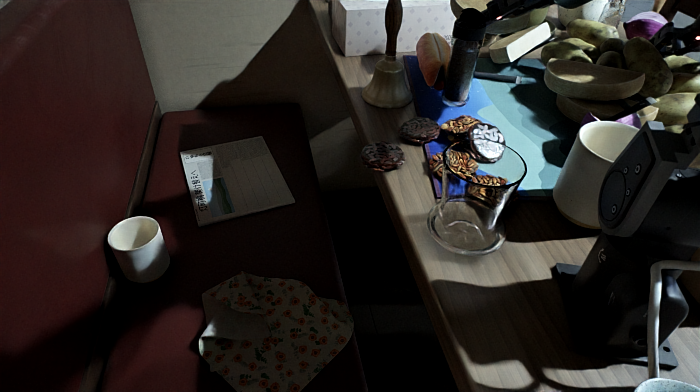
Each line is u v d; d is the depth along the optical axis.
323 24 0.958
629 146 0.333
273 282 0.760
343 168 1.504
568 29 0.906
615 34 0.856
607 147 0.493
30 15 0.592
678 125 0.565
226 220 0.904
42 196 0.548
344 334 0.704
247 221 0.904
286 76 1.251
